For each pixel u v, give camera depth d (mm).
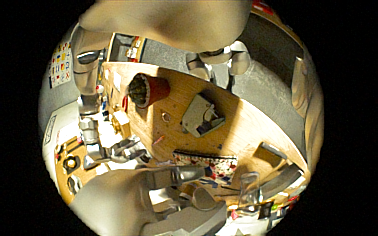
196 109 157
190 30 76
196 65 324
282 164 81
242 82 723
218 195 273
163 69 198
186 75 175
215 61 254
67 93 455
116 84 395
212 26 63
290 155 65
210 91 161
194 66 329
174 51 984
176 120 236
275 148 98
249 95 726
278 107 519
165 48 1025
